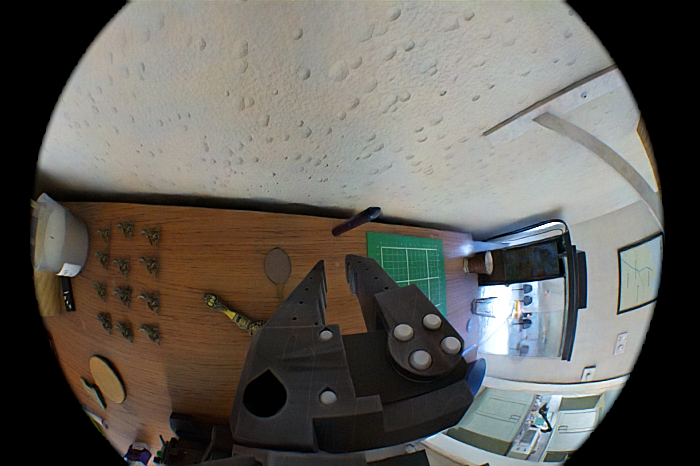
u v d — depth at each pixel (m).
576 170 0.109
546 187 0.170
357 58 0.059
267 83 0.067
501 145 0.109
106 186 0.091
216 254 0.160
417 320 0.050
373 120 0.100
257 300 0.170
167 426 0.063
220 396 0.119
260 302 0.171
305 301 0.077
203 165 0.121
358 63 0.062
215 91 0.063
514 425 0.703
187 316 0.130
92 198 0.092
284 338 0.050
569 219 0.383
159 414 0.066
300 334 0.052
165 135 0.077
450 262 0.334
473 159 0.135
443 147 0.123
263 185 0.171
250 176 0.151
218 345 0.138
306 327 0.055
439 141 0.116
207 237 0.159
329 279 0.212
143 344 0.093
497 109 0.076
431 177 0.171
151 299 0.110
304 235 0.210
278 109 0.085
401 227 0.286
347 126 0.104
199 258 0.150
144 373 0.080
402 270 0.265
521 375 0.587
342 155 0.135
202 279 0.148
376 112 0.093
